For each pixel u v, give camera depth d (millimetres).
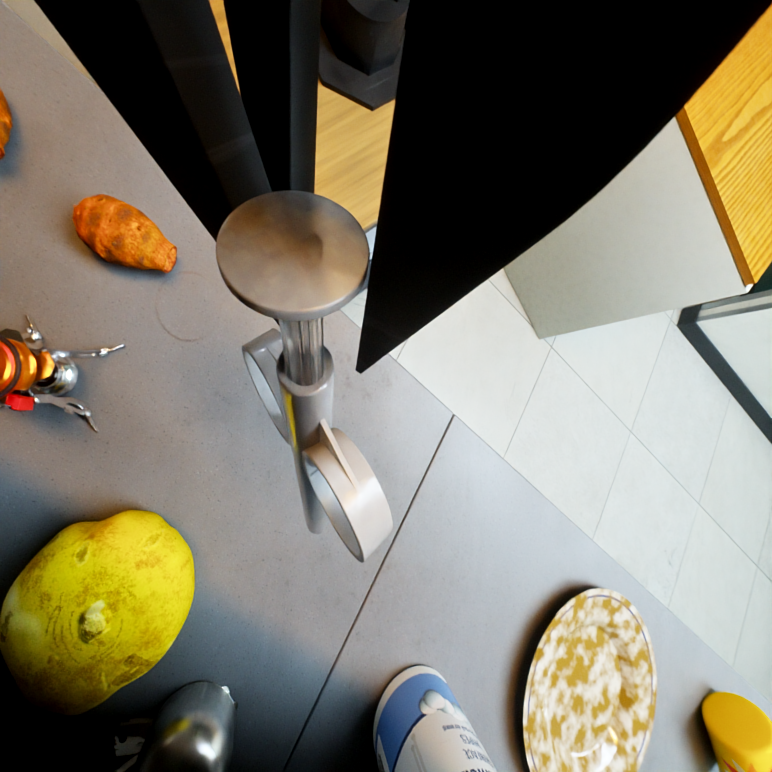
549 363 1624
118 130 328
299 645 357
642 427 1799
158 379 328
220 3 466
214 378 344
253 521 349
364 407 392
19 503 291
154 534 273
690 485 1896
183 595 276
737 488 2025
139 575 253
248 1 52
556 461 1608
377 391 398
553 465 1601
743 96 885
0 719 280
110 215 284
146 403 324
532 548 456
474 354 1495
